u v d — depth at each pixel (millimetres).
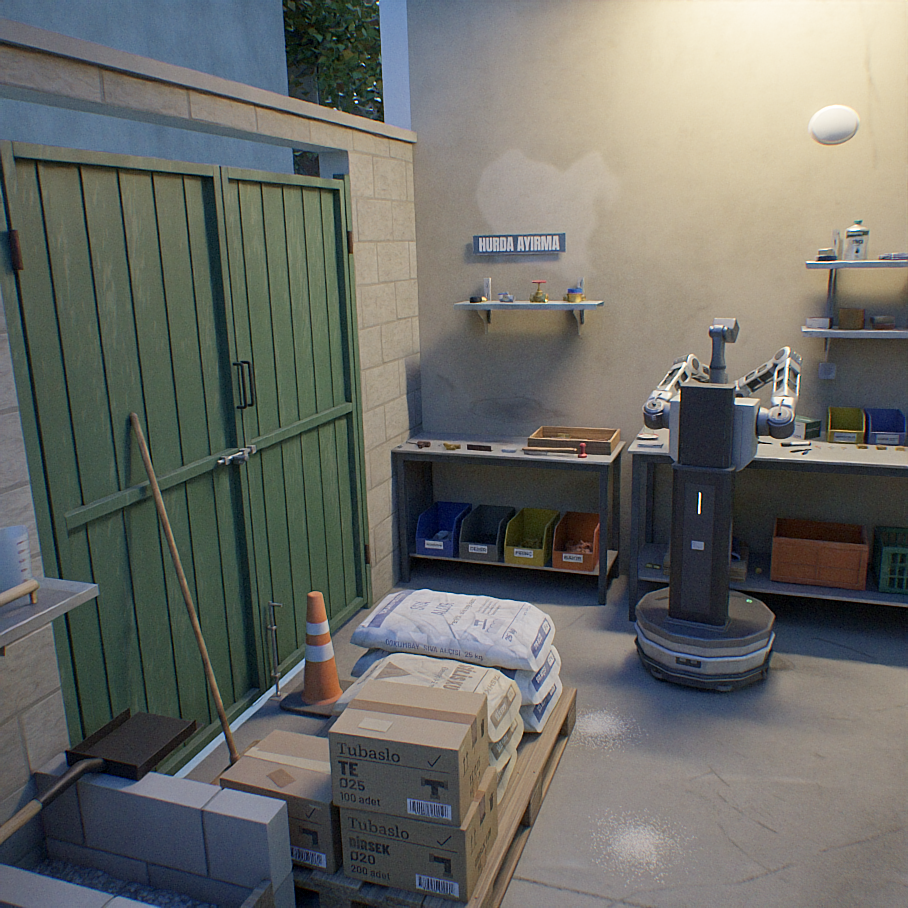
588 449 4283
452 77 4401
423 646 2960
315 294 3755
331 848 2314
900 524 4189
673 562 3483
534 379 4632
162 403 2845
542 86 4266
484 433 4801
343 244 3900
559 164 4326
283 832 2200
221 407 3154
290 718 3384
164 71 2669
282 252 3485
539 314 4539
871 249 3954
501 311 4604
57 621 2424
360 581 4290
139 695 2819
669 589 3535
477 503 4916
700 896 2417
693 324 4292
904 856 2550
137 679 2805
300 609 3786
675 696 3469
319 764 2454
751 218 4091
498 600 3211
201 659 3125
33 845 2384
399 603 3188
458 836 2175
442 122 4472
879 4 3724
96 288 2531
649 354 4398
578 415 4597
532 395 4657
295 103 3394
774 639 3932
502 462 4347
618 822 2732
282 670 3603
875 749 3079
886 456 3707
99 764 2305
